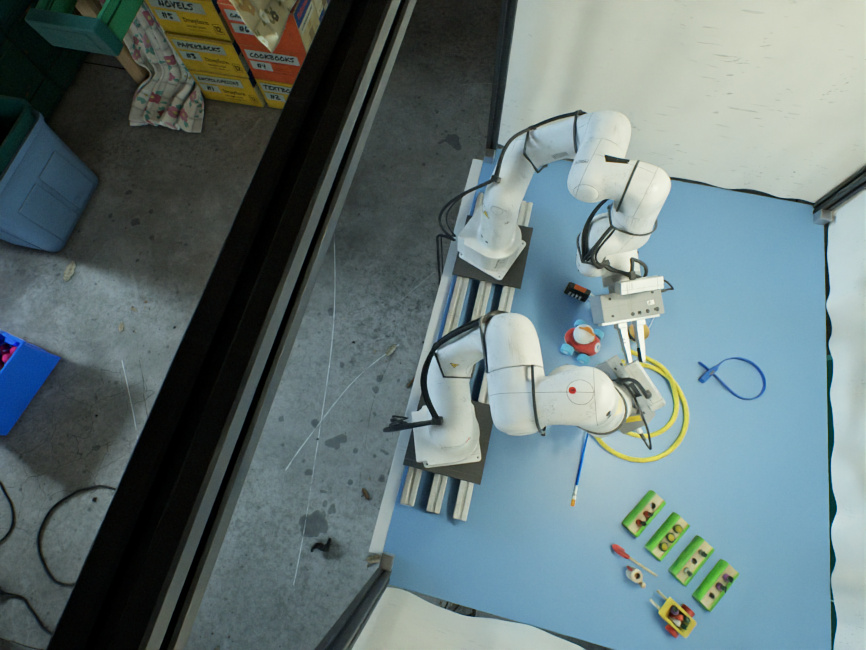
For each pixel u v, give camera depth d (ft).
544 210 4.049
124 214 7.590
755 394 3.485
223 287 0.559
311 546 5.904
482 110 8.047
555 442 3.417
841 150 3.431
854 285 3.476
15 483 6.268
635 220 2.557
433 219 7.381
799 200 7.288
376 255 7.207
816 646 2.963
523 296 3.796
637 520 3.167
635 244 2.783
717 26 2.812
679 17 2.835
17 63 7.589
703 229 3.942
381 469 6.180
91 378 6.709
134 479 0.490
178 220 7.521
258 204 0.595
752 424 3.415
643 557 3.157
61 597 5.804
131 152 7.990
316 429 6.376
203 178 7.770
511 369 1.955
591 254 2.828
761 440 3.377
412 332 6.784
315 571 5.810
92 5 6.937
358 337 6.785
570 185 2.537
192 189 7.706
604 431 2.217
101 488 6.212
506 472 3.360
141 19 7.327
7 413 6.356
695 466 3.334
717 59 3.000
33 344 6.906
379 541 3.248
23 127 6.364
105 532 0.474
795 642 2.974
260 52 7.041
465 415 2.499
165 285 7.153
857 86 2.976
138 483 0.488
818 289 3.737
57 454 6.375
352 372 6.618
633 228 2.628
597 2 2.867
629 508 3.258
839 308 3.564
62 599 5.797
